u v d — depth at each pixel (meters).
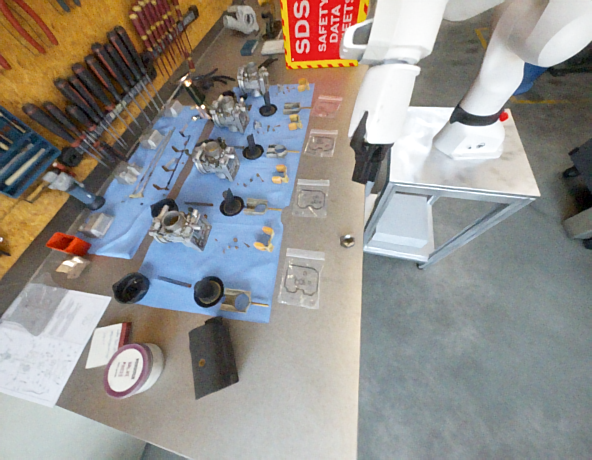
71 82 0.544
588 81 1.891
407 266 1.313
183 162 0.686
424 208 1.215
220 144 0.580
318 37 0.787
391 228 1.182
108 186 0.687
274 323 0.417
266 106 0.741
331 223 0.509
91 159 0.636
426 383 1.030
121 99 0.667
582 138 1.603
